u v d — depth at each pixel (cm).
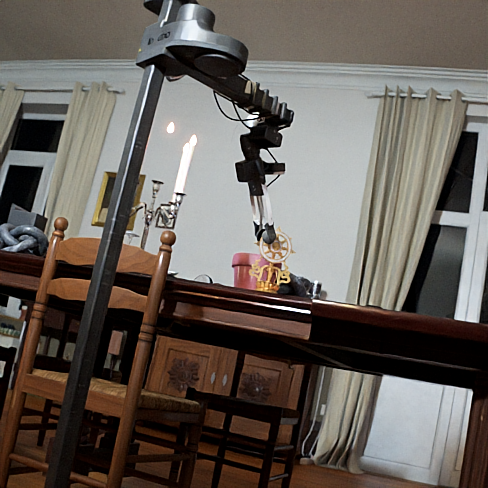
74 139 674.1
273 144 171.2
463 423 509.6
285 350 276.5
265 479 256.4
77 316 337.9
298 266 570.1
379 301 531.3
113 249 140.7
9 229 218.8
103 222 644.3
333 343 164.8
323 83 601.3
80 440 205.8
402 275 535.5
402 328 148.7
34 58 702.8
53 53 681.5
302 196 584.4
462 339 154.0
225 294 164.9
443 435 511.8
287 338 173.4
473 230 543.1
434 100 548.7
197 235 608.8
